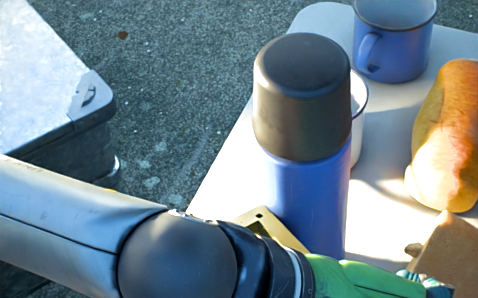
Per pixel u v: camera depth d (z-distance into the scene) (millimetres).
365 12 1099
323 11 1168
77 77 1676
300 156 743
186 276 599
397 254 933
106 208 629
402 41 1036
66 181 655
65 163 1671
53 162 1653
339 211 810
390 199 977
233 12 2315
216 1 2344
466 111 973
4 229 644
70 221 628
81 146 1669
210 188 995
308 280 654
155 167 2005
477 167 937
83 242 622
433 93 1001
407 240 943
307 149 740
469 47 1116
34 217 636
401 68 1064
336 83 710
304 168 753
